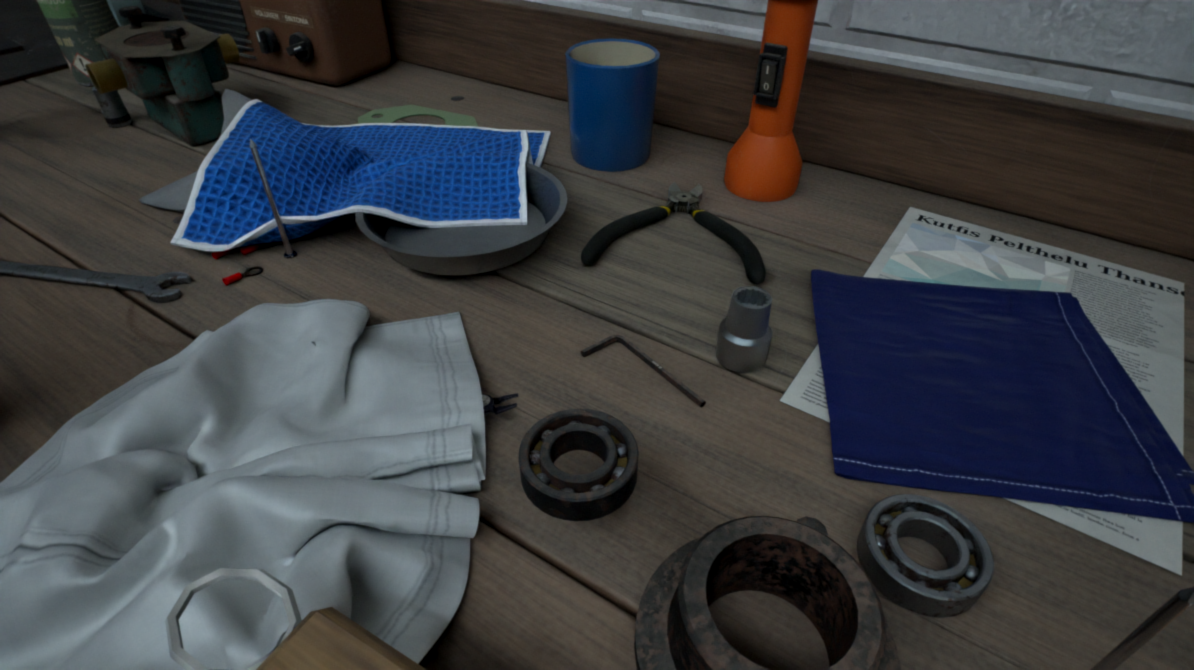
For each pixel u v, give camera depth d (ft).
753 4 1.914
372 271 1.522
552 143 2.072
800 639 0.862
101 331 1.351
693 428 1.148
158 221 1.700
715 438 1.130
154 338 1.334
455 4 2.382
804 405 1.184
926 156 1.765
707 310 1.405
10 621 0.794
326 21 2.296
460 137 2.072
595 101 1.782
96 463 0.922
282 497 0.870
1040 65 1.617
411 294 1.452
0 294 1.451
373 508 0.898
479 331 1.353
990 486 1.036
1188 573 0.932
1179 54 1.455
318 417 1.111
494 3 2.284
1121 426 1.125
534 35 2.263
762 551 0.850
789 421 1.161
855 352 1.273
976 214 1.728
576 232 1.653
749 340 1.213
